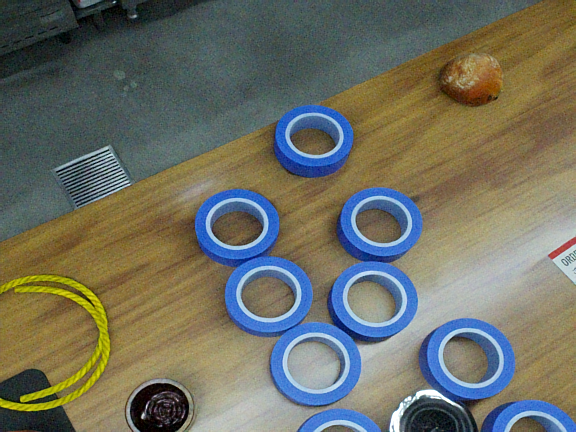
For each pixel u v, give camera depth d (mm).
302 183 1010
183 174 1003
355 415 834
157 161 2049
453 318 939
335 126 1006
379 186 1016
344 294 897
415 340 923
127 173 2022
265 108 2151
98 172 2019
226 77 2190
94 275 931
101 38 2220
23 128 2065
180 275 939
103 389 870
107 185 2004
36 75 2145
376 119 1064
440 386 865
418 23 2332
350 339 873
